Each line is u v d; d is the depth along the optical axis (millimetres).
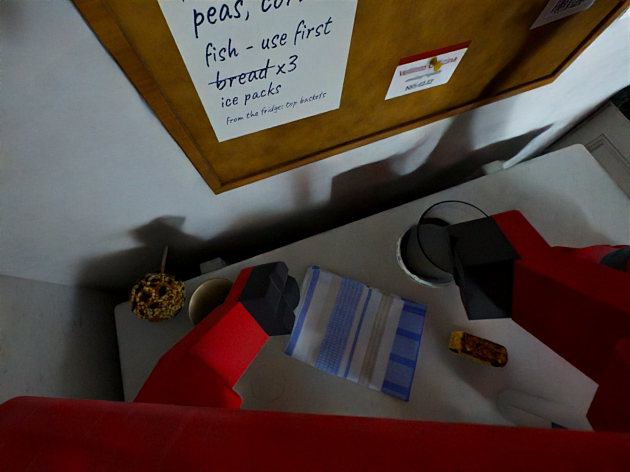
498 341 458
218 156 318
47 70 190
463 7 248
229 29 197
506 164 764
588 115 631
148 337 488
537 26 299
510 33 297
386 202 710
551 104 512
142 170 309
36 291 449
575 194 535
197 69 216
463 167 665
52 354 439
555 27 312
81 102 218
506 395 415
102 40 174
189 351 64
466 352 419
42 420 55
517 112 494
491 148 613
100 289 588
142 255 507
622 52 429
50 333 448
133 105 235
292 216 581
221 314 71
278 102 274
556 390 431
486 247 52
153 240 468
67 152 255
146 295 423
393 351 446
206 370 62
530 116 529
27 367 396
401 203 763
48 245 378
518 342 456
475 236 55
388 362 443
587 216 520
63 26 172
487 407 429
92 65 197
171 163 314
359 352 452
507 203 536
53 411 56
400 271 504
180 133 262
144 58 196
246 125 287
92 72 201
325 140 360
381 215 542
